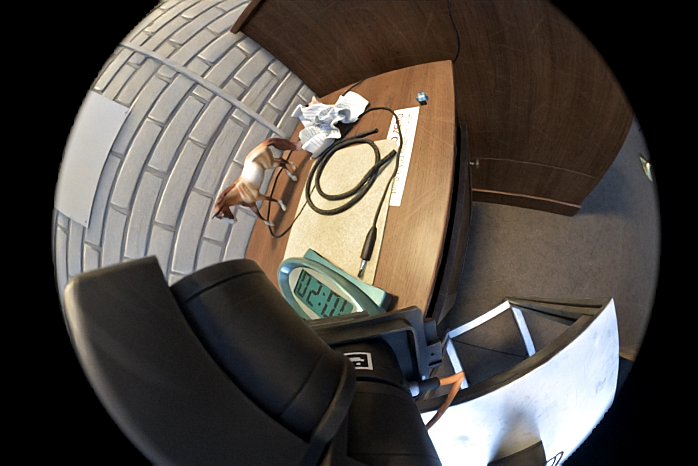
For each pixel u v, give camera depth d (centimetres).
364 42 32.4
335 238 28.4
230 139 39.3
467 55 26.3
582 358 7.0
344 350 9.2
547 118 28.4
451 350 73.5
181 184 31.1
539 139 37.8
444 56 29.8
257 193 32.7
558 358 10.1
